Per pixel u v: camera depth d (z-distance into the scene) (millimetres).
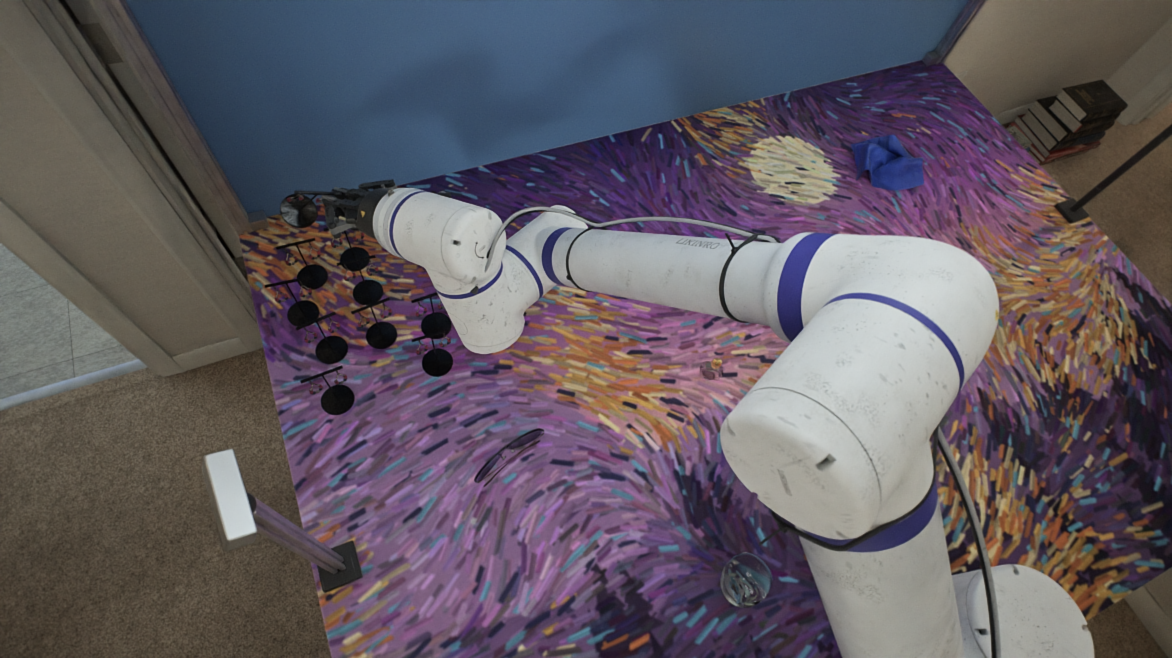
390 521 1055
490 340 913
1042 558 1148
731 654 1015
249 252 1271
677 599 1046
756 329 1316
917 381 440
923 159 1619
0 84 1090
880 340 450
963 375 471
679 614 1035
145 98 1347
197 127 1076
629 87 1428
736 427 452
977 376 1320
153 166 1367
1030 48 2493
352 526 1044
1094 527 1187
